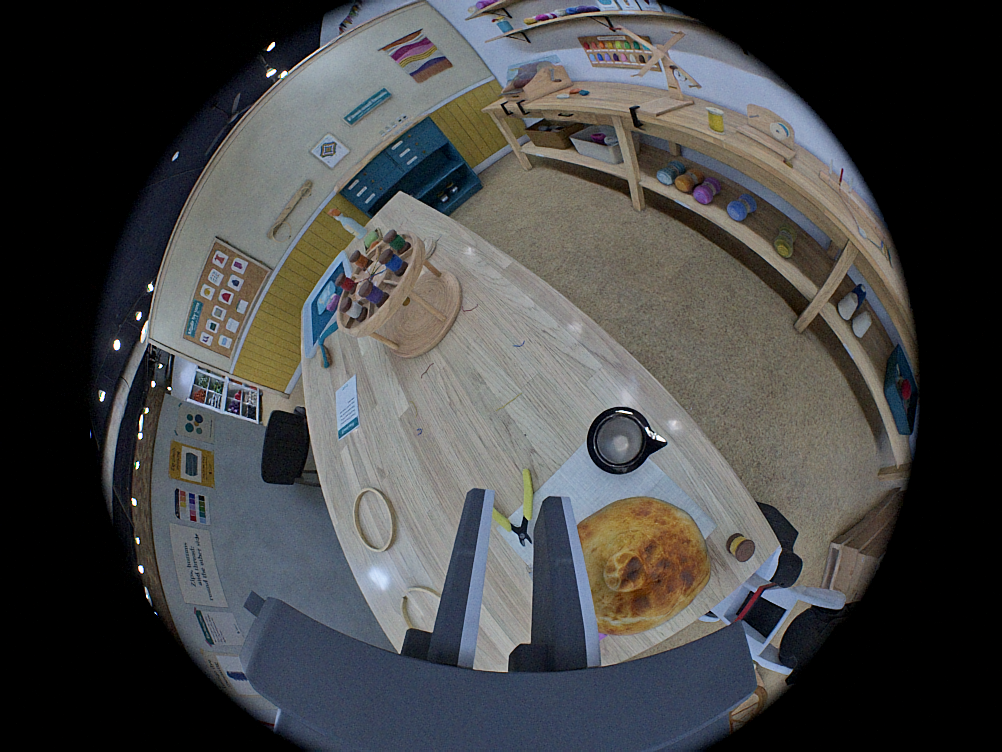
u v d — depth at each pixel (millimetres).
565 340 441
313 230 1827
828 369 633
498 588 369
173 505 521
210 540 673
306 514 1556
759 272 940
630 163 1040
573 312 447
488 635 344
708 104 478
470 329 536
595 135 1259
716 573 233
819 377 669
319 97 804
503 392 465
